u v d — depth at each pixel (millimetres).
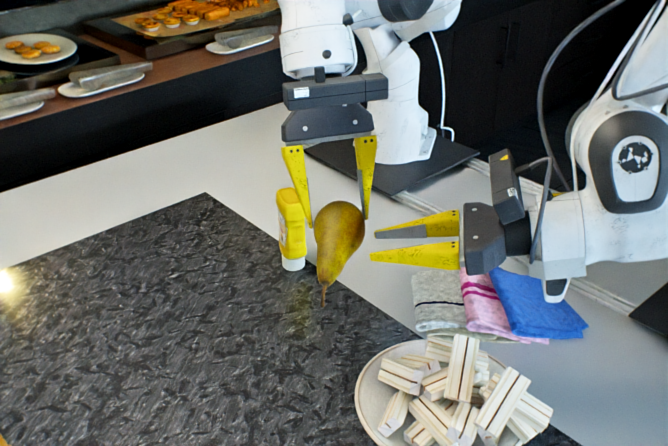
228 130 1725
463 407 832
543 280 797
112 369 995
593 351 1011
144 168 1551
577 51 3622
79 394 954
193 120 2021
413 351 961
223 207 1390
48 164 1757
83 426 905
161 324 1079
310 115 837
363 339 1038
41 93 1740
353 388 952
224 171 1531
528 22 3160
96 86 1826
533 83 3425
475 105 3124
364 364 992
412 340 1035
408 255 801
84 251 1261
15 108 1727
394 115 1439
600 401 927
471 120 3151
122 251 1259
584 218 745
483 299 1042
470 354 850
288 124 834
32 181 1761
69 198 1437
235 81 2074
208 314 1097
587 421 898
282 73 2195
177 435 888
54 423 911
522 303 1049
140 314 1101
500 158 799
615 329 1051
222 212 1373
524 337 1017
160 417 915
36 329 1075
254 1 2421
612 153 704
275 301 1122
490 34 2978
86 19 2279
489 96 3179
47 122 1711
